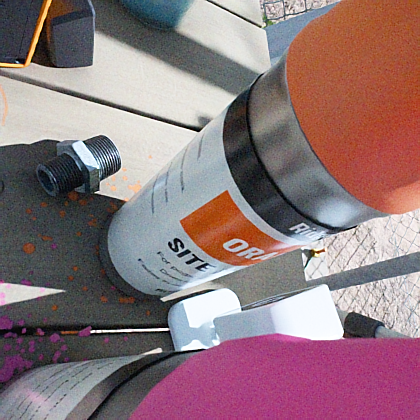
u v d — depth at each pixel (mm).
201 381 55
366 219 124
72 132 258
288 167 114
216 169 137
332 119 98
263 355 55
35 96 252
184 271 186
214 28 380
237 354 60
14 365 196
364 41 90
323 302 196
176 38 345
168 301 255
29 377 164
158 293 227
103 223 248
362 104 92
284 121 109
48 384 121
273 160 117
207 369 57
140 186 272
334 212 118
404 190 103
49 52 251
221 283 283
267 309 180
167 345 245
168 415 51
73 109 264
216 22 385
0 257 209
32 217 225
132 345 233
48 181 226
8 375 193
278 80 113
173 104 316
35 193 231
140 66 310
